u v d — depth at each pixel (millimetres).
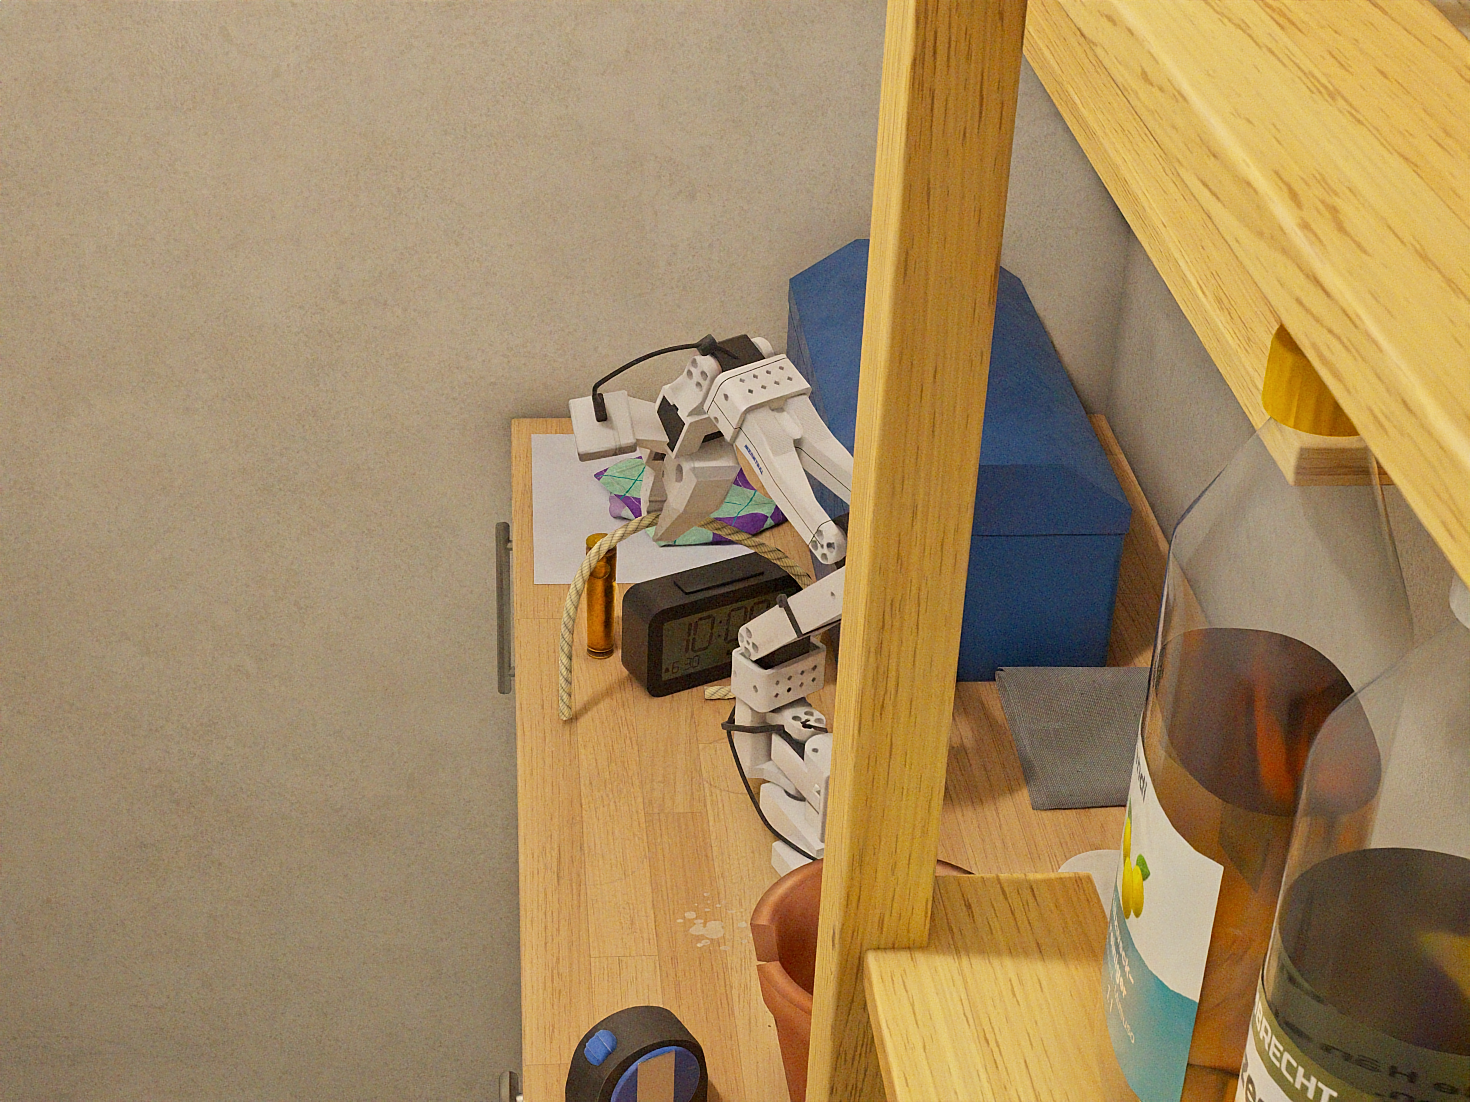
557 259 1873
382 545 1994
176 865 2148
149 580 1990
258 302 1868
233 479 1948
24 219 1814
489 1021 2281
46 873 2139
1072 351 1959
